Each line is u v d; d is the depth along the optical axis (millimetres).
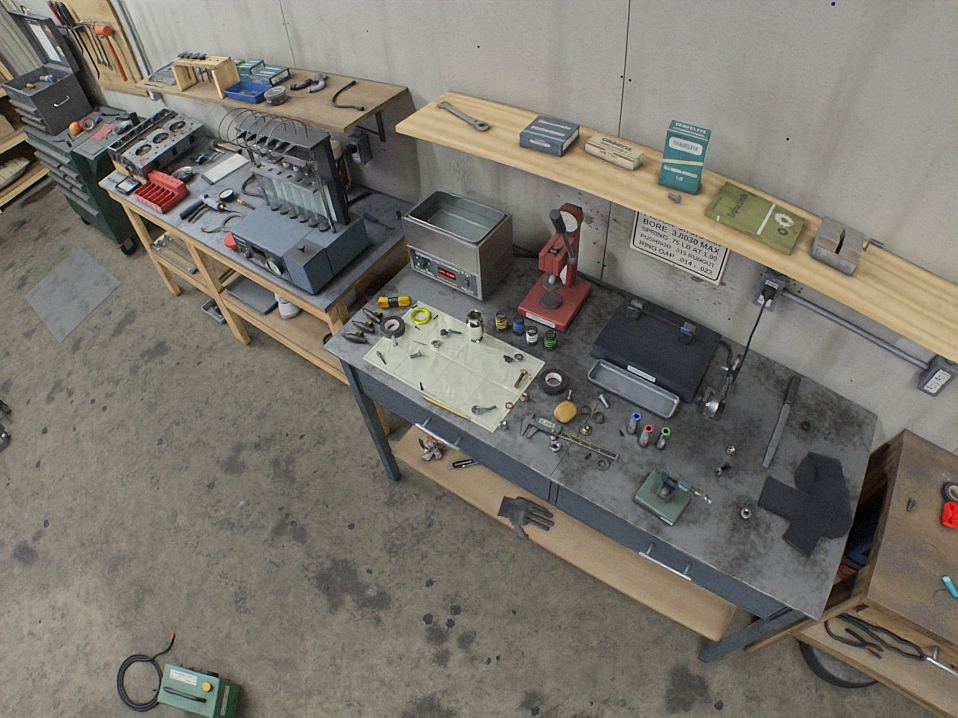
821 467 1222
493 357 1541
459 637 1917
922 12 710
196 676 1659
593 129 1321
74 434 2557
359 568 2101
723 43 956
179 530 2218
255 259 1817
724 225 1078
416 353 1551
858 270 985
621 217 1481
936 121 791
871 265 993
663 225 1407
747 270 1337
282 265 1713
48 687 1770
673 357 1438
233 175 2237
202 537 2197
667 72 1089
